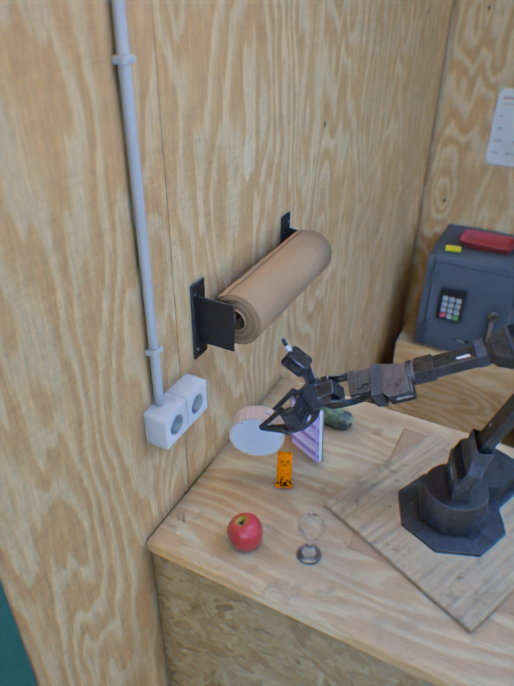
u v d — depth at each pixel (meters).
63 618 1.004
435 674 0.977
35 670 0.971
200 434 1.294
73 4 0.694
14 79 0.649
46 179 0.726
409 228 2.665
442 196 2.693
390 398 1.052
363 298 2.253
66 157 0.745
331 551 1.175
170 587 1.258
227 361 1.321
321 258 1.321
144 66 0.830
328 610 1.070
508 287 2.318
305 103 1.337
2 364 0.739
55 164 0.732
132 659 1.281
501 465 1.288
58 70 0.699
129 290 0.933
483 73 2.386
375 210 2.085
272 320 1.157
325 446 1.425
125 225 0.883
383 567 1.146
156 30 0.833
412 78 2.073
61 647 1.022
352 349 2.304
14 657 0.893
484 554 1.161
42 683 0.998
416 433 1.466
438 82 2.437
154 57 0.844
